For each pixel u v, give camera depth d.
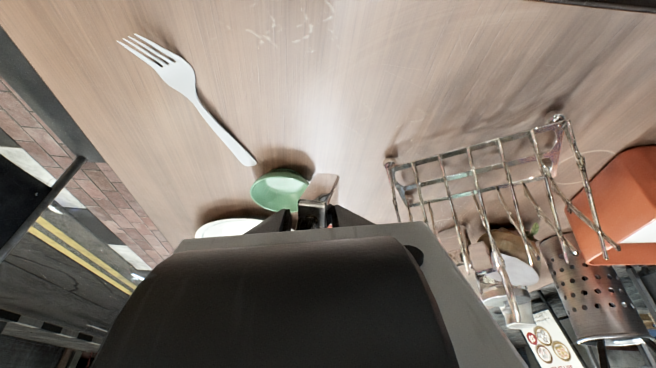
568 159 0.304
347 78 0.237
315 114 0.269
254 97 0.256
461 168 0.322
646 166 0.268
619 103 0.246
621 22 0.195
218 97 0.258
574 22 0.196
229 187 0.370
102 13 0.203
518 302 0.499
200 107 0.259
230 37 0.213
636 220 0.271
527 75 0.228
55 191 0.722
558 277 0.420
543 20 0.196
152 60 0.231
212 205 0.408
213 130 0.290
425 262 0.060
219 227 0.438
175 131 0.294
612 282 0.381
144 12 0.202
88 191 1.824
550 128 0.249
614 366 5.029
